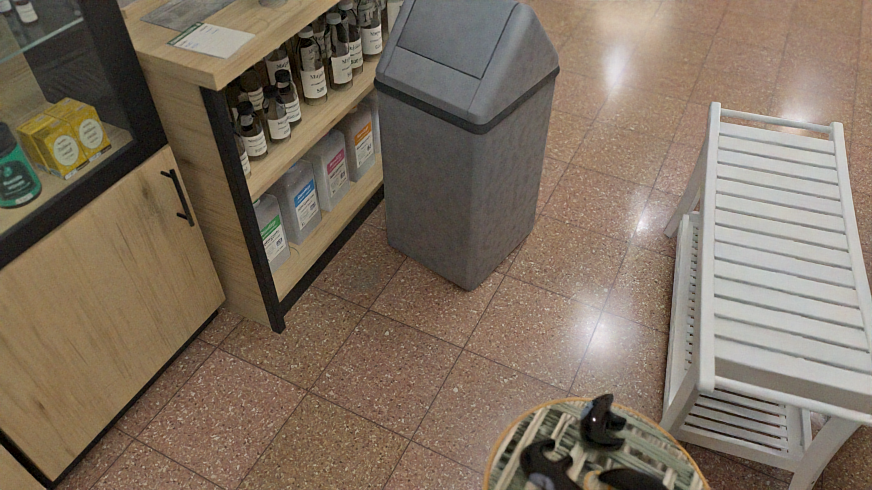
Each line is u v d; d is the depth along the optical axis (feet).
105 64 4.018
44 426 4.503
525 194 6.378
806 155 5.674
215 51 4.255
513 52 4.868
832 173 5.519
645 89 9.112
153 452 5.273
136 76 4.240
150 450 5.286
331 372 5.814
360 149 6.876
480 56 4.946
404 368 5.845
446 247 6.219
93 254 4.399
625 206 7.383
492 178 5.572
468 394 5.657
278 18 4.604
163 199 4.828
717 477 5.130
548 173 7.799
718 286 4.639
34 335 4.179
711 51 9.864
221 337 6.084
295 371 5.821
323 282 6.568
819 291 4.617
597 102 8.880
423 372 5.815
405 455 5.258
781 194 5.357
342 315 6.270
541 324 6.196
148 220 4.759
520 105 5.323
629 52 9.840
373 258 6.805
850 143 8.229
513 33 4.832
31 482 4.346
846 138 8.304
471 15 4.997
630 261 6.779
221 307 6.338
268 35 4.444
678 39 10.126
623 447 3.787
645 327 6.173
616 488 3.523
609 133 8.374
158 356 5.367
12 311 3.974
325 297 6.429
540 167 6.375
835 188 5.397
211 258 5.784
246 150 5.252
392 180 6.150
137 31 4.466
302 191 6.094
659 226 7.152
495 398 5.629
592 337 6.089
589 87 9.147
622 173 7.801
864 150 8.126
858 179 7.726
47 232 4.016
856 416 3.840
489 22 4.923
